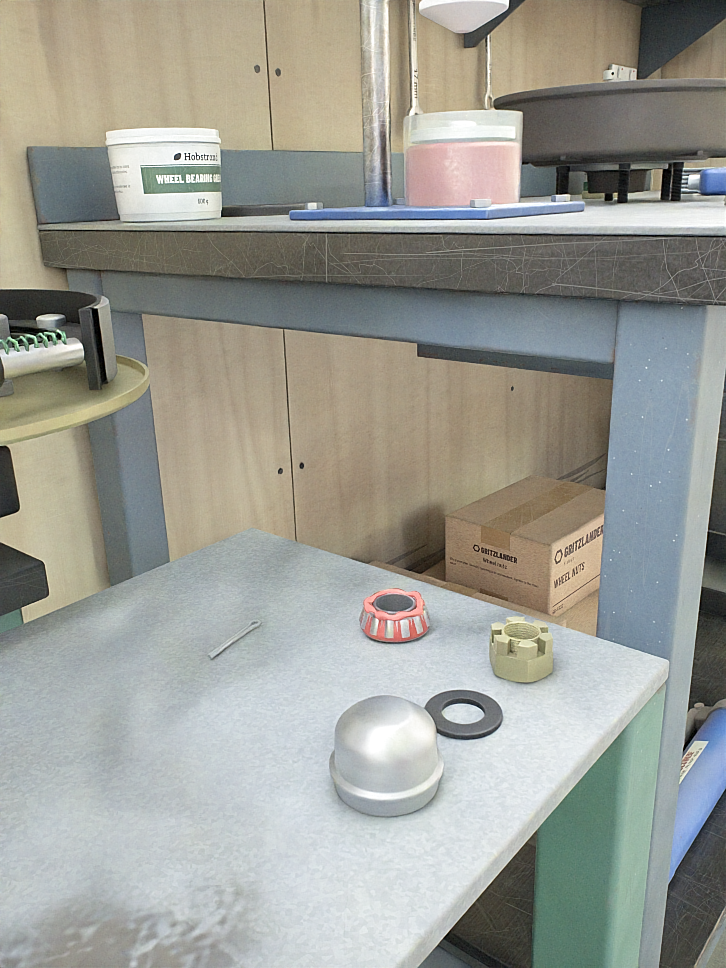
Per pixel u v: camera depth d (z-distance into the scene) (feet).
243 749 1.283
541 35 4.759
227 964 0.926
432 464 4.721
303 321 2.125
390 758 1.110
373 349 4.129
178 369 3.239
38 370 1.629
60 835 1.121
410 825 1.119
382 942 0.947
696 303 1.456
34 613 2.956
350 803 1.153
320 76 3.523
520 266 1.647
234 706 1.391
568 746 1.266
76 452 2.965
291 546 2.010
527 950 2.553
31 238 2.694
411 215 2.029
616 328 1.612
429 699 1.377
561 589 3.853
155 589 1.813
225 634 1.619
